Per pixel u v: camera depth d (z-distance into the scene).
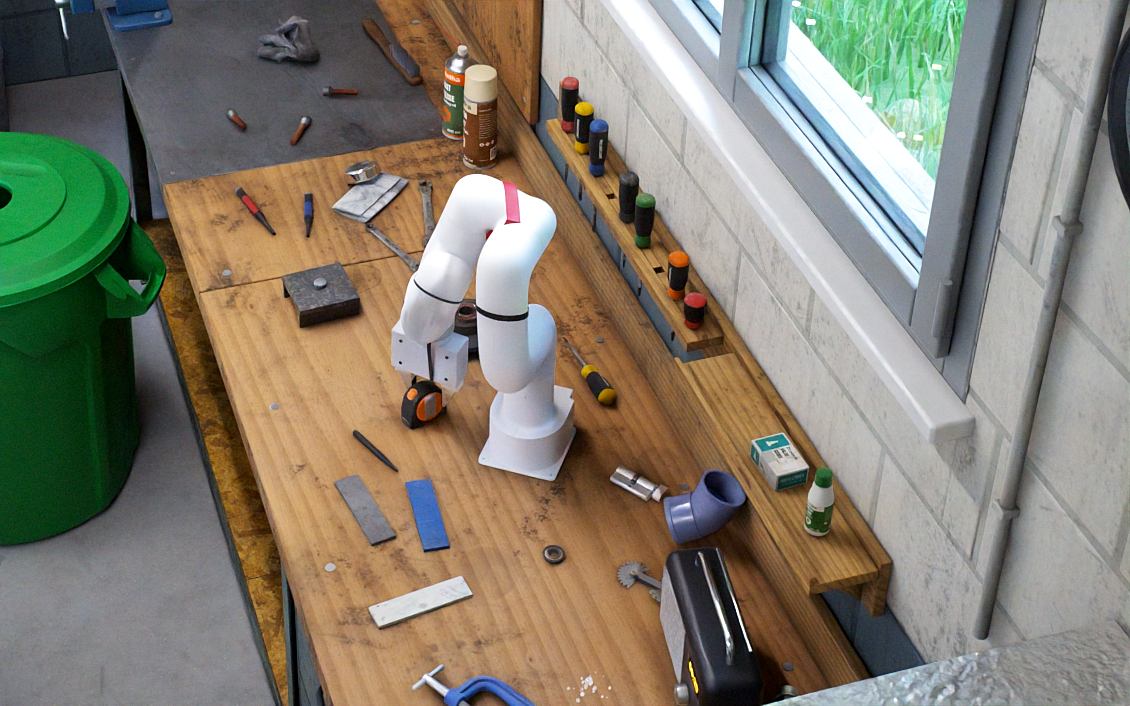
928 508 2.512
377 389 3.359
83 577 4.226
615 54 3.339
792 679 2.862
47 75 5.813
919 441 2.500
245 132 3.991
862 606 2.754
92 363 4.108
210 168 3.886
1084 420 2.124
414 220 3.756
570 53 3.567
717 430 2.826
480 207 2.966
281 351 3.438
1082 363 2.108
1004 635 2.379
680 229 3.181
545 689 2.840
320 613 2.951
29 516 4.246
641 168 3.308
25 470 4.168
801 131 2.668
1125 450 2.060
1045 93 2.084
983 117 2.179
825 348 2.721
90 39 5.791
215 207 3.783
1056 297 2.106
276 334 3.475
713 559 2.836
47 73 5.810
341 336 3.473
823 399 2.758
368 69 4.193
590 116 3.365
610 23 3.337
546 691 2.837
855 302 2.524
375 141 3.970
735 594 2.794
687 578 2.805
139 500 4.412
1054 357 2.159
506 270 2.886
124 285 4.033
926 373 2.414
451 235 3.010
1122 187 1.915
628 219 3.239
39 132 5.600
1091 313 2.073
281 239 3.702
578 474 3.196
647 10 3.122
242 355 3.428
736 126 2.853
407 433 3.271
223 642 4.082
